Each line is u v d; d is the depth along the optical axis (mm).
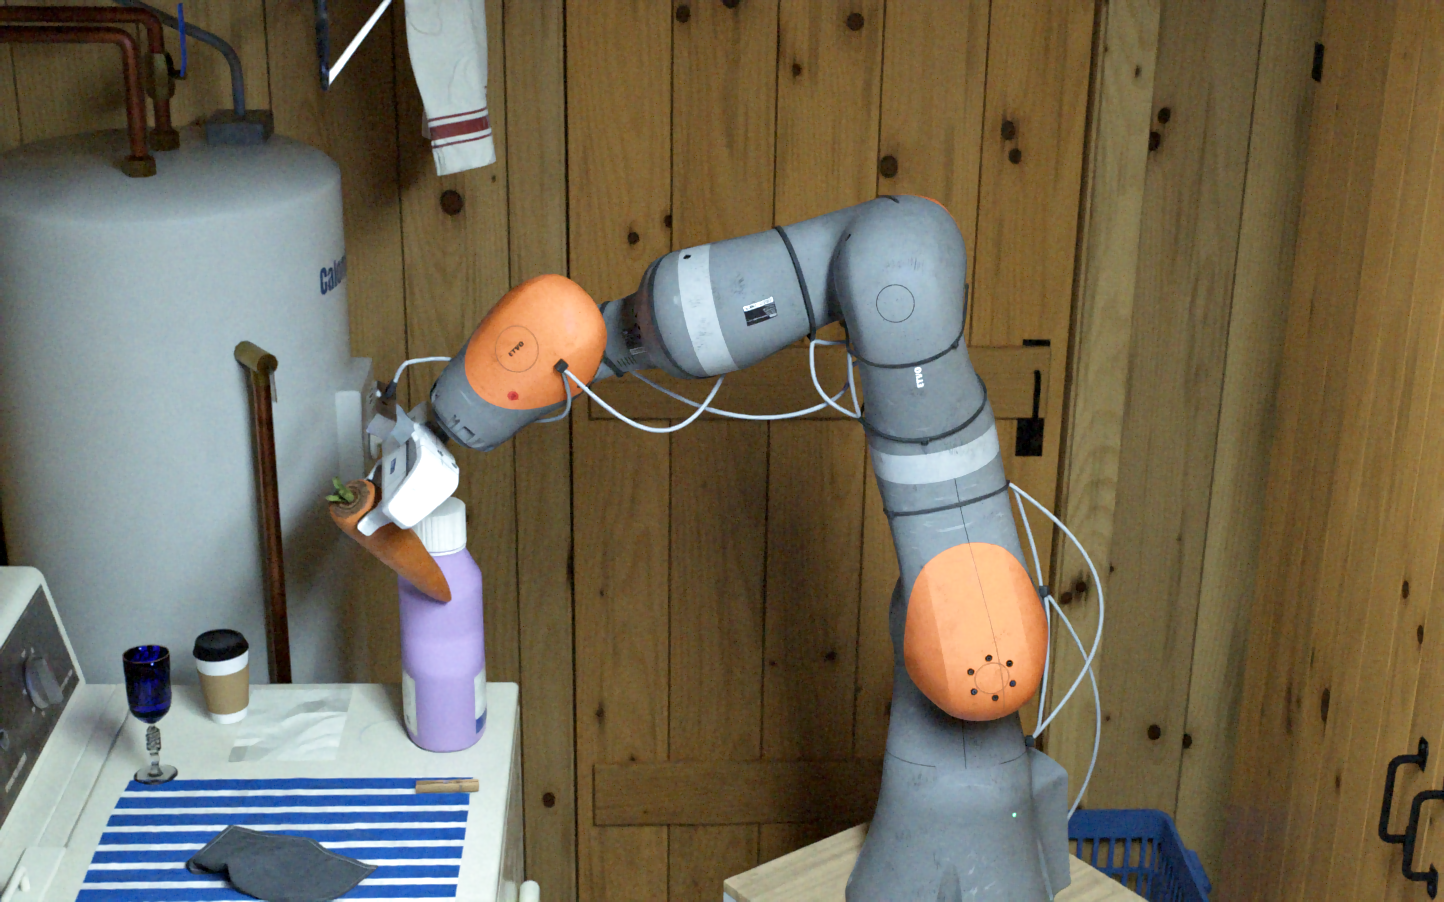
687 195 3171
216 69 3036
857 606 3447
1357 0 2413
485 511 3319
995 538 2153
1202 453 3340
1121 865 3626
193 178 2660
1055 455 3362
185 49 2770
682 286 2098
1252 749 2830
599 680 3476
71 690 2557
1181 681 3495
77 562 2712
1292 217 3199
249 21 3013
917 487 2142
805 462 3346
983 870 2288
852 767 3541
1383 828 2244
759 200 3180
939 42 3102
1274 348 3278
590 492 3347
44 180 2638
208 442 2657
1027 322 3274
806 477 3355
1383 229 2331
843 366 3268
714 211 3183
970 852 2281
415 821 2320
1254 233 3206
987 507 2152
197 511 2684
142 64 2769
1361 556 2404
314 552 2817
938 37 3099
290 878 2206
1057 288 3255
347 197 3117
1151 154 3151
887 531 3398
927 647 2171
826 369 3269
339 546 2871
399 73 3051
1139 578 3419
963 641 2145
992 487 2157
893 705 2345
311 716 2543
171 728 2511
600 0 3055
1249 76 3113
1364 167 2391
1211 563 3415
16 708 2382
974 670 2150
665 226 3188
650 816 3558
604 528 3372
